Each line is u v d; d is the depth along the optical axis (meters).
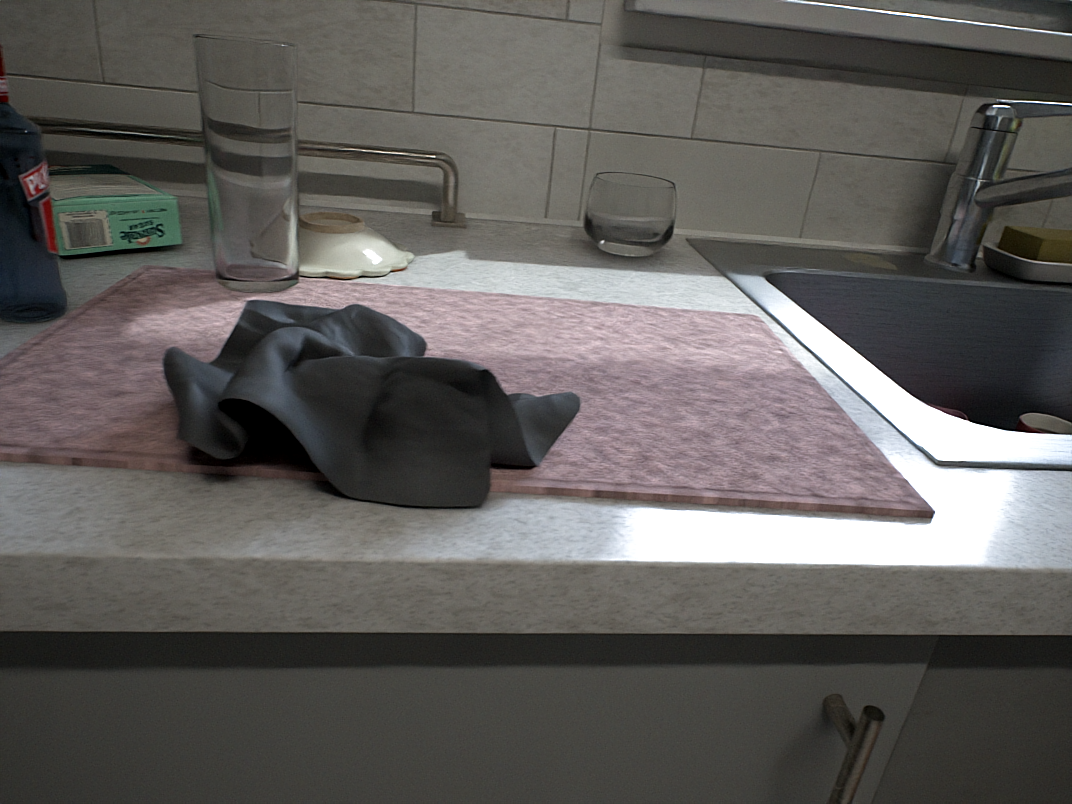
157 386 0.408
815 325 0.623
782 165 0.880
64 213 0.578
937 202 0.918
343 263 0.625
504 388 0.449
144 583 0.296
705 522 0.350
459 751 0.390
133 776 0.377
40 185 0.455
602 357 0.509
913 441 0.446
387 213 0.843
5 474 0.329
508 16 0.786
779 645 0.380
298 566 0.300
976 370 0.856
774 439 0.424
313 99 0.800
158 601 0.301
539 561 0.312
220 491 0.334
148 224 0.617
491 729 0.386
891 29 0.780
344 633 0.352
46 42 0.753
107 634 0.339
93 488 0.326
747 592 0.330
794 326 0.614
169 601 0.301
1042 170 0.915
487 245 0.761
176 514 0.316
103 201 0.592
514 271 0.687
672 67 0.823
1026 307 0.834
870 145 0.881
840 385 0.518
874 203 0.911
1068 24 0.971
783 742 0.411
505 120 0.829
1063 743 0.442
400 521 0.327
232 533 0.308
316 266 0.619
